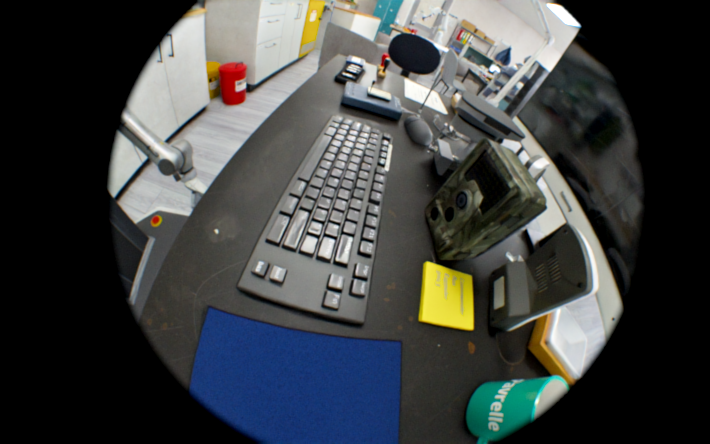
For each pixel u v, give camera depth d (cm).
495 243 25.4
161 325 11.7
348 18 256.2
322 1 197.9
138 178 78.3
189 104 103.9
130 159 67.6
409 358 18.5
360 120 43.2
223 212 21.1
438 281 24.7
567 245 17.4
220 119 128.7
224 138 119.5
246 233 20.9
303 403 12.8
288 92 179.9
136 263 39.9
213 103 136.8
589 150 23.5
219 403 10.0
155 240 49.8
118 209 32.4
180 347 11.5
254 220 22.1
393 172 35.9
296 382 13.8
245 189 24.0
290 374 14.1
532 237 38.5
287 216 22.5
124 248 34.8
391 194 32.4
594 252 20.1
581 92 24.9
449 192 27.6
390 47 119.4
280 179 26.9
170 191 84.4
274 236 20.0
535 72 134.1
